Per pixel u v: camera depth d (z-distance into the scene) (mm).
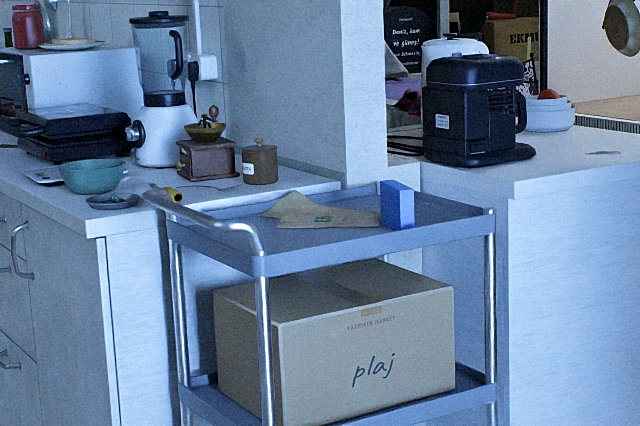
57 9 4134
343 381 2183
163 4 3305
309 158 2697
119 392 2387
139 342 2391
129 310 2368
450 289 2280
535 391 2539
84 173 2509
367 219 2310
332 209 2415
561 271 2519
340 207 2445
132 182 2669
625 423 2705
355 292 2265
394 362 2238
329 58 2552
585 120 3846
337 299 2228
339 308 2170
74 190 2548
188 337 2448
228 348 2301
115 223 2320
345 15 2490
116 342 2365
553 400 2572
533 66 5821
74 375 2578
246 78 2919
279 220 2346
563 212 2493
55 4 4145
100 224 2304
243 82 2937
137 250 2354
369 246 2090
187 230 2215
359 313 2175
